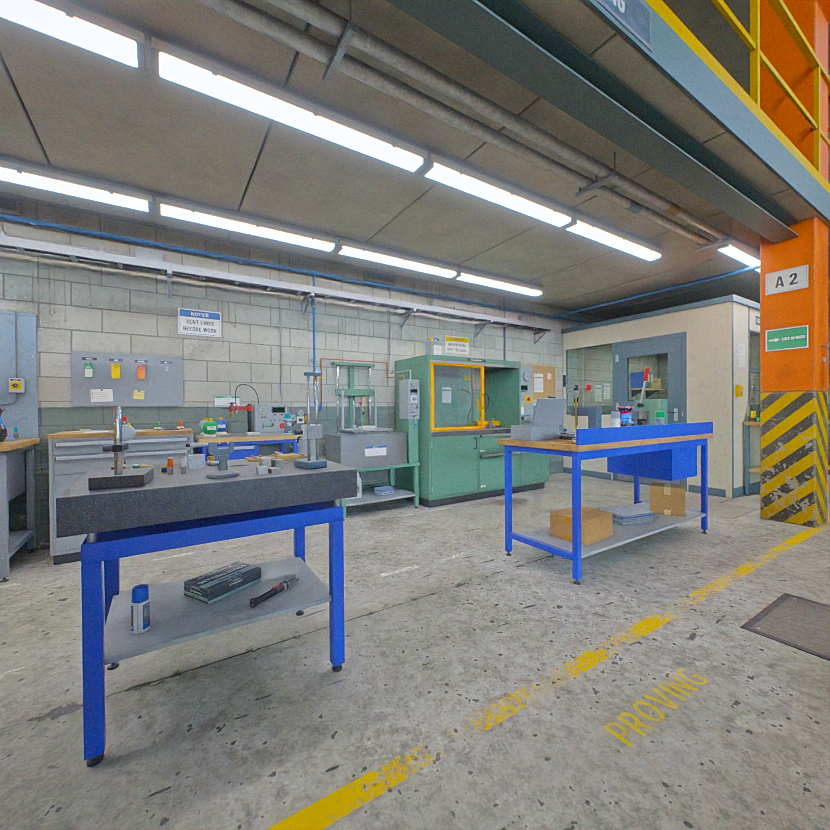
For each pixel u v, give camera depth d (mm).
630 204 3088
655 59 1949
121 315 3491
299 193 3122
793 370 3705
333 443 4075
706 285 5573
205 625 1460
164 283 3664
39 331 3203
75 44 1696
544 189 3092
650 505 3492
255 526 1495
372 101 2195
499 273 5010
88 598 1230
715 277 4604
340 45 1673
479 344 5758
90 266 3376
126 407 3512
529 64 1805
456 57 1924
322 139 2500
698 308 5057
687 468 3408
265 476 1508
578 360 7019
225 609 1576
